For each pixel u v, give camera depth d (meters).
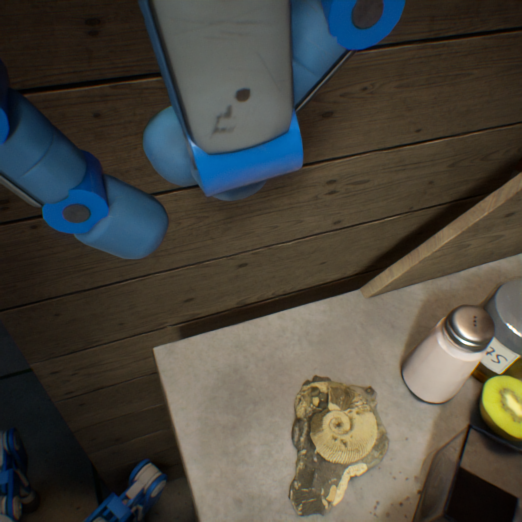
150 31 0.063
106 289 0.546
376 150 0.536
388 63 0.443
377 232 0.661
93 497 1.197
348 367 0.492
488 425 0.450
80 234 0.134
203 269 0.583
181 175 0.123
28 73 0.336
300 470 0.421
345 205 0.587
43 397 1.337
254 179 0.085
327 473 0.414
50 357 0.609
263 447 0.437
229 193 0.120
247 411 0.456
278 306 0.721
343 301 0.541
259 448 0.436
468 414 0.472
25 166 0.110
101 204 0.126
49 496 1.191
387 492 0.423
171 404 0.454
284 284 0.678
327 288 0.733
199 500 0.407
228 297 0.652
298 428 0.435
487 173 0.647
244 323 0.514
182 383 0.468
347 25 0.105
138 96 0.379
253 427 0.447
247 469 0.425
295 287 0.696
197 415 0.450
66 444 1.267
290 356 0.495
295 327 0.516
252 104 0.069
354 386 0.467
